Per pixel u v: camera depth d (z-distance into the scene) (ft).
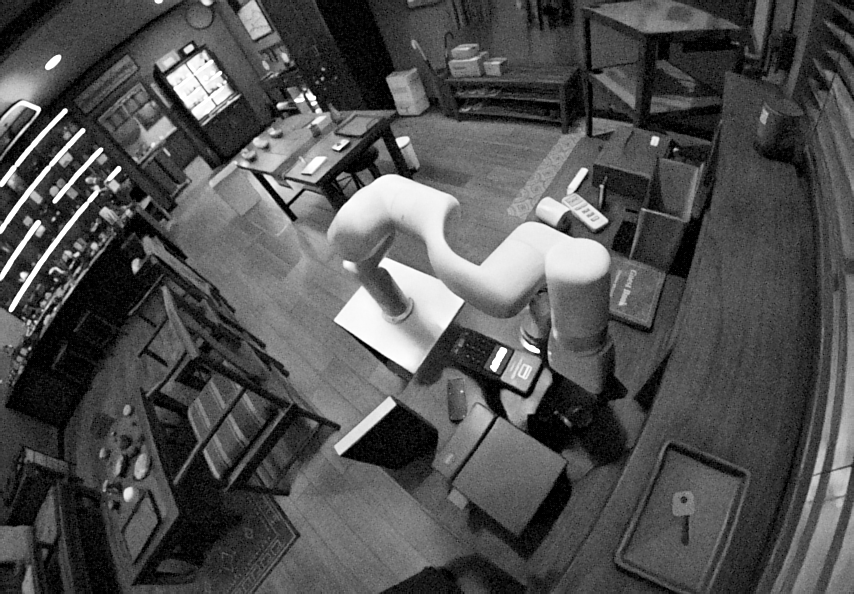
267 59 14.175
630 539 0.763
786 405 0.767
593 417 1.904
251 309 7.881
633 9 3.745
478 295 1.229
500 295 1.162
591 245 1.099
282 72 12.908
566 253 1.114
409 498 4.305
